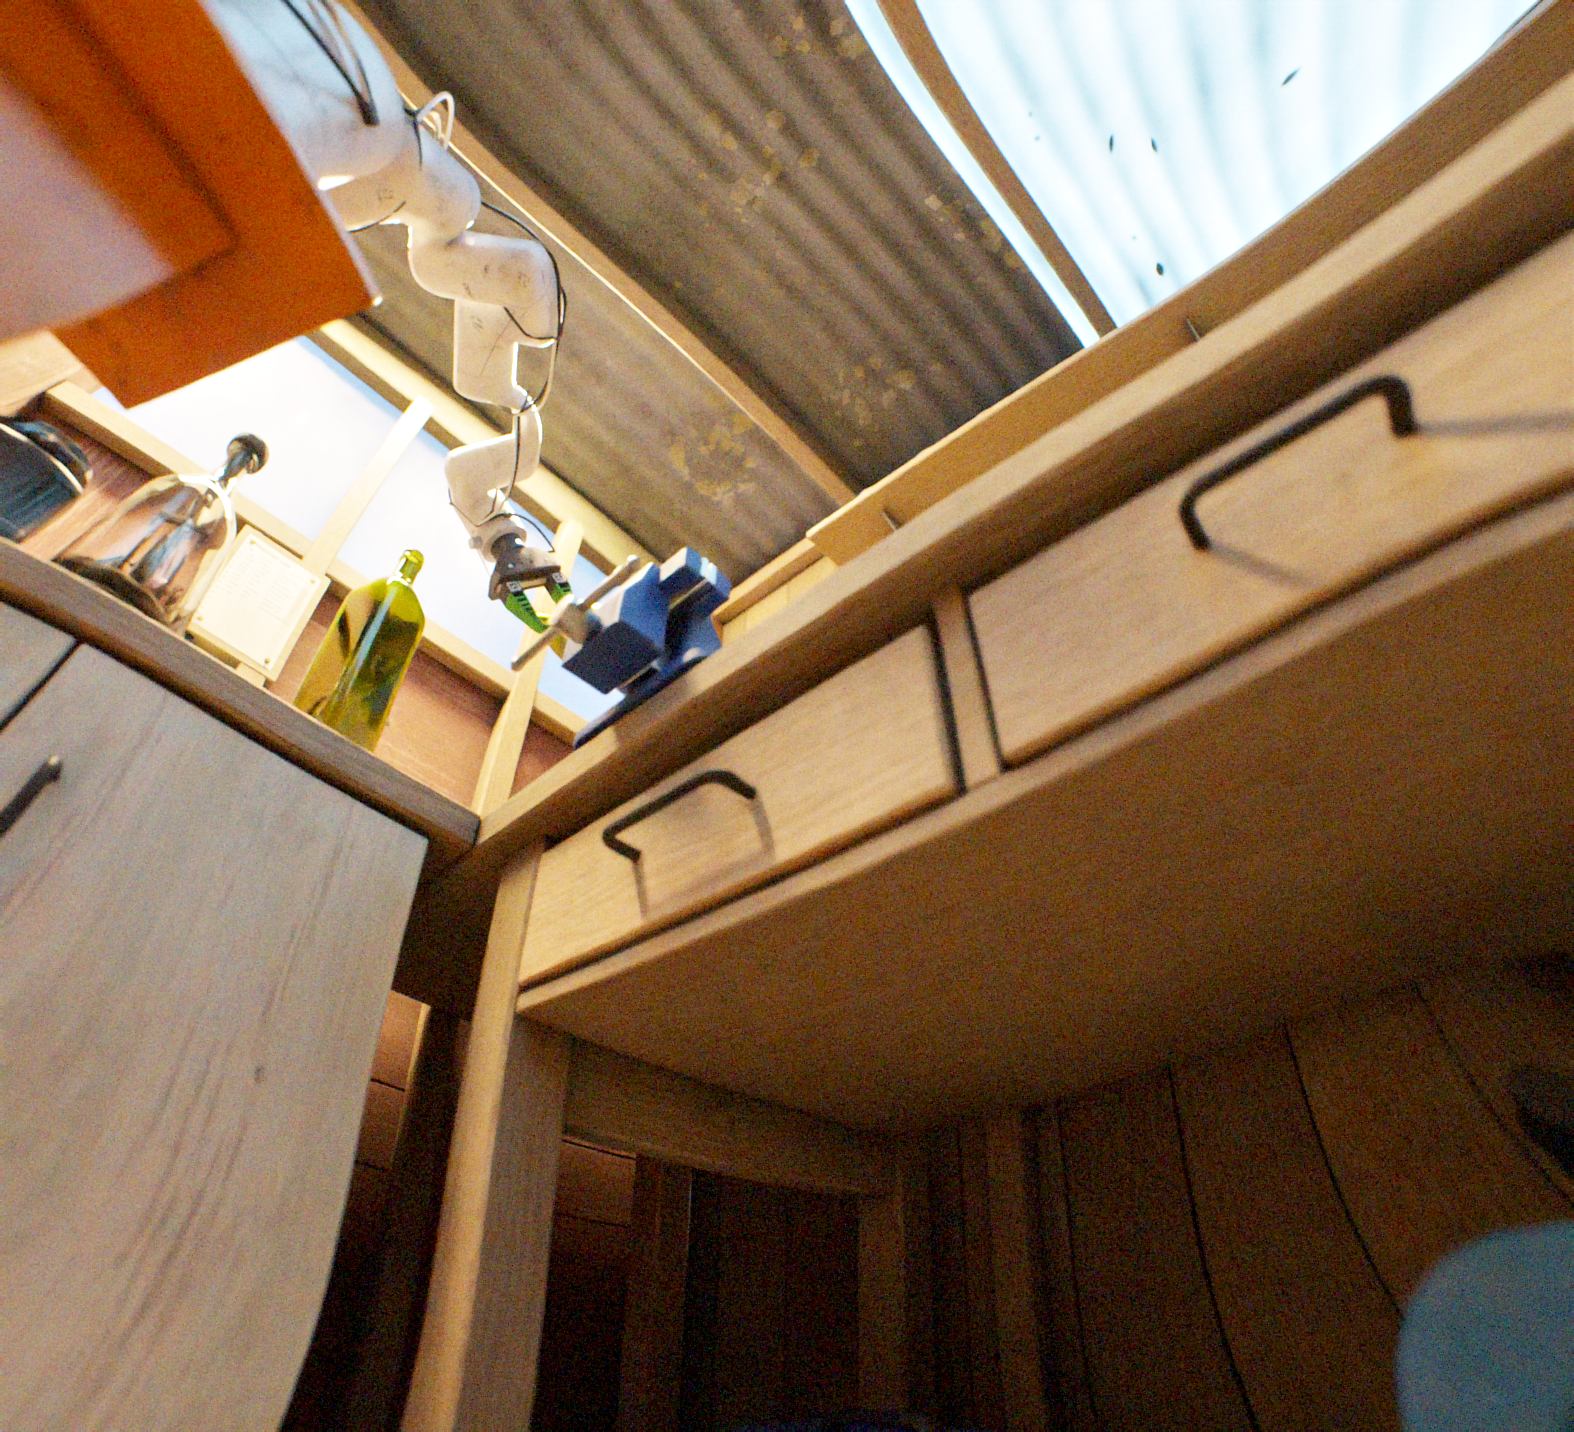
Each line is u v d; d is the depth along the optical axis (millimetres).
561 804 675
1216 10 1123
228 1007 502
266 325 408
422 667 1363
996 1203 836
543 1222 529
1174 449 402
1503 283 298
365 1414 742
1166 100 1191
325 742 654
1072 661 382
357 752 676
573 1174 1142
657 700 616
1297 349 346
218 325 406
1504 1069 599
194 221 345
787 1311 985
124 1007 447
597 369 1698
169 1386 392
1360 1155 634
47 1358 371
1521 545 248
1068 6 1125
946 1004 565
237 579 1083
